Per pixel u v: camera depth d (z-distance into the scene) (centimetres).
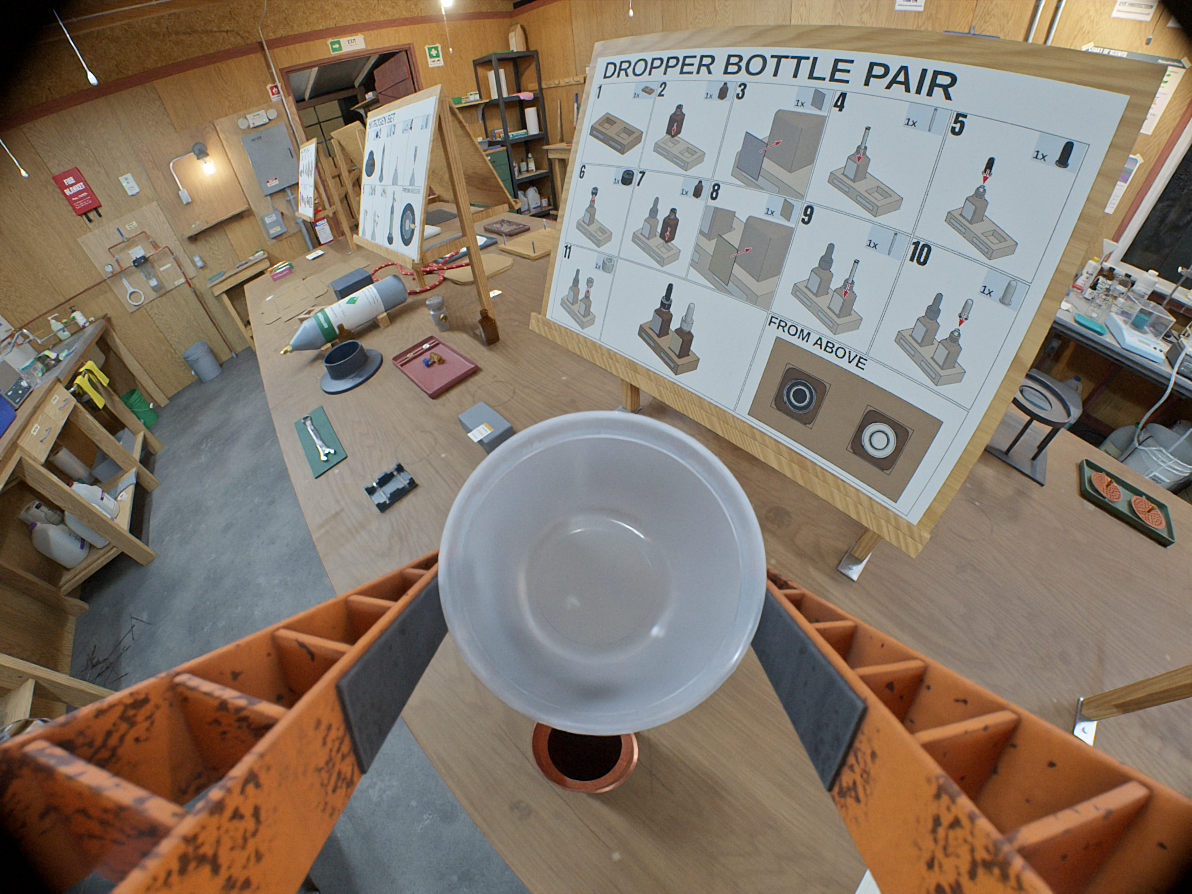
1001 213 16.9
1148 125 89.0
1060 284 15.8
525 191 429.6
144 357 234.0
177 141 182.5
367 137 75.9
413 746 104.1
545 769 26.5
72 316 168.3
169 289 227.9
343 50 225.2
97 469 160.3
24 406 105.6
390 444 66.2
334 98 382.9
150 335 231.3
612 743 35.7
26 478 94.8
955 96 16.2
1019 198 15.9
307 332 83.7
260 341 103.4
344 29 215.5
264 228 263.3
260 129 219.0
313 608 6.2
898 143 19.5
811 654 6.5
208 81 176.1
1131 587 36.3
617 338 40.9
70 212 154.0
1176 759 22.3
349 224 497.7
